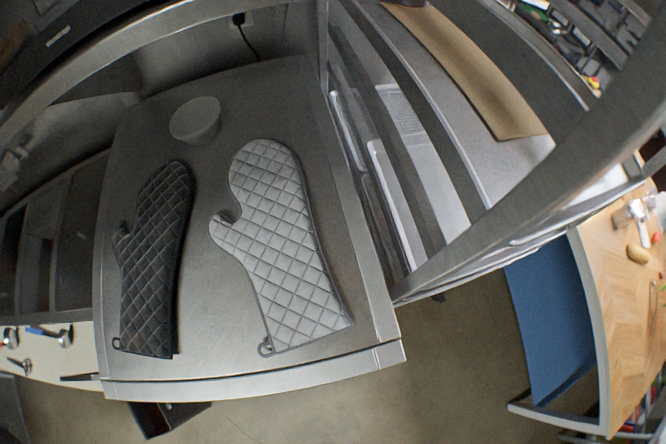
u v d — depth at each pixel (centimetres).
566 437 89.7
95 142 66.5
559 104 10.6
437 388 122.4
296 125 52.4
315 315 35.7
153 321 33.9
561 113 10.7
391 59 30.3
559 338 108.5
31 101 15.6
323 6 49.7
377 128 43.2
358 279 40.8
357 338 37.3
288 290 37.0
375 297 39.7
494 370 124.8
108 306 36.6
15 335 38.0
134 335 32.7
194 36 52.2
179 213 41.6
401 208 51.9
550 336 109.4
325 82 73.0
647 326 52.2
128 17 18.1
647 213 68.7
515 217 14.2
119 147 51.2
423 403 119.3
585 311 113.5
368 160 53.3
